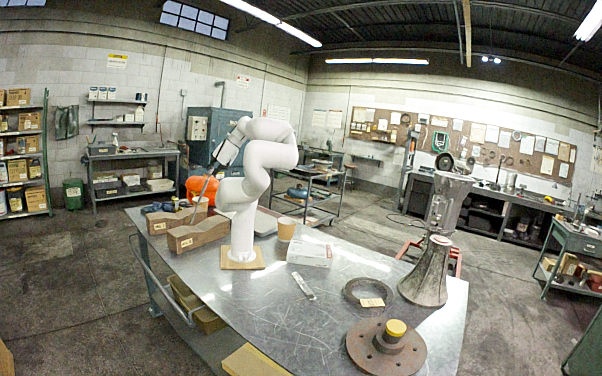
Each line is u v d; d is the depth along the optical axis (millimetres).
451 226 2246
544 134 3494
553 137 3359
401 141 5538
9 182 1661
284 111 6518
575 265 1673
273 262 1033
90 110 2830
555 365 803
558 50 2696
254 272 936
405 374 466
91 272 1627
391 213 4684
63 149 2577
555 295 1720
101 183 2976
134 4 2816
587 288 1351
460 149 4718
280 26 3655
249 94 5445
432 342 596
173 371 1021
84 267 1643
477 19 3203
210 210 1522
